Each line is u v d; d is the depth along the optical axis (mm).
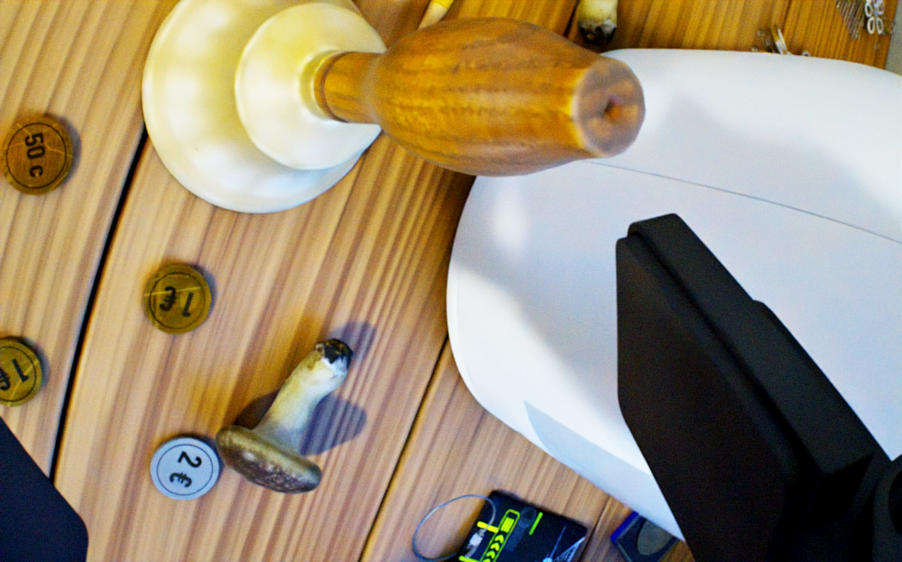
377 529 283
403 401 272
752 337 57
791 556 51
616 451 191
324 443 257
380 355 261
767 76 187
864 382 127
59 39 172
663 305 66
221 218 216
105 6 177
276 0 180
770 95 177
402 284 258
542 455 322
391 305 258
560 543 341
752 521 54
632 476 365
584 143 82
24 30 165
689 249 68
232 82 160
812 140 156
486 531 309
